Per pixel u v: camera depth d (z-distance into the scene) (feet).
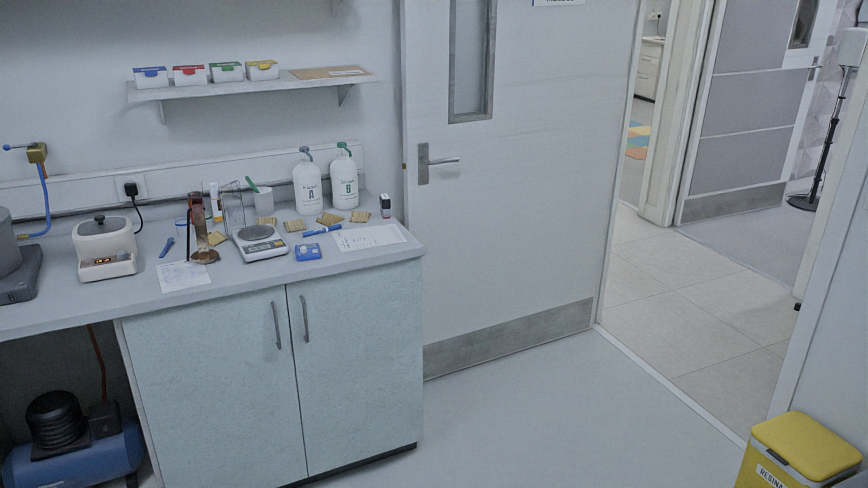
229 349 5.774
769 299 11.010
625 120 8.751
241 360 5.876
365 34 6.915
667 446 7.751
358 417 6.794
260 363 5.979
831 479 5.922
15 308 5.093
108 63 5.975
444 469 7.392
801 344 6.611
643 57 24.718
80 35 5.787
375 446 7.082
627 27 7.978
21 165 6.012
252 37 6.429
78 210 6.244
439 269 8.157
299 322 5.978
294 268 5.748
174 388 5.696
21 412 6.955
